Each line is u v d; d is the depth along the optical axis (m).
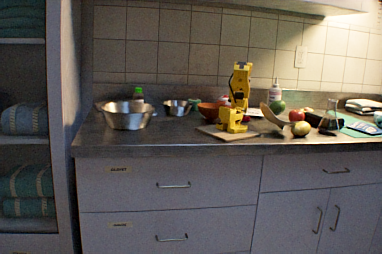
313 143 1.022
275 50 1.571
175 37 1.445
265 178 1.045
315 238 1.171
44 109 1.000
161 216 0.996
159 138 0.968
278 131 1.142
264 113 1.130
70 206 1.118
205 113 1.235
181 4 1.412
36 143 1.022
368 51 1.693
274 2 1.315
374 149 1.092
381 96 1.773
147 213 0.983
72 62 1.164
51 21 0.930
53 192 1.074
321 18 1.586
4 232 1.070
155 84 1.468
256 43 1.537
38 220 1.091
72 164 1.184
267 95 1.605
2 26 0.904
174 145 0.917
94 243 0.970
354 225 1.204
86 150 0.863
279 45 1.567
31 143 1.018
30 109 0.989
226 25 1.482
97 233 0.963
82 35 1.358
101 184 0.925
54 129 1.017
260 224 1.091
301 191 1.094
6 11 0.895
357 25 1.644
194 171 0.980
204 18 1.451
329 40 1.621
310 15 1.569
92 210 0.940
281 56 1.584
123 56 1.416
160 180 0.963
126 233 0.985
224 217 1.049
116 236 0.980
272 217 1.095
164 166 0.954
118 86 1.430
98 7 1.337
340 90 1.715
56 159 1.044
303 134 1.070
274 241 1.127
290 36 1.567
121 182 0.937
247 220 1.074
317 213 1.139
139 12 1.381
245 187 1.036
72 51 1.155
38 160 1.037
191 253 1.059
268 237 1.115
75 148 0.854
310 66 1.634
